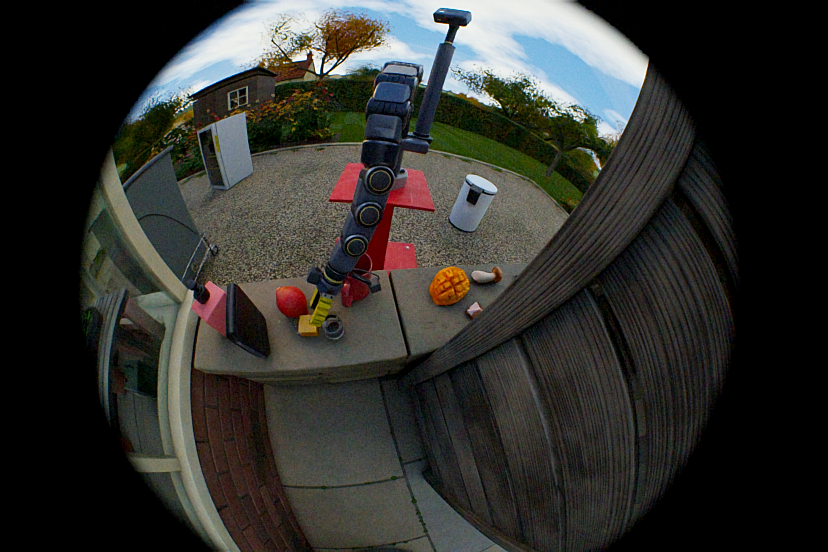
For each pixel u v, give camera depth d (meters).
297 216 1.255
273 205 1.287
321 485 0.483
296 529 0.235
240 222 1.111
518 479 0.155
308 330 0.373
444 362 0.360
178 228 0.471
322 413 0.705
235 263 0.912
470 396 0.299
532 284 0.161
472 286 0.578
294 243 1.103
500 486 0.185
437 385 0.438
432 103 0.417
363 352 0.400
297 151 2.096
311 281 0.318
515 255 1.529
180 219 0.472
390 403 0.806
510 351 0.211
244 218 1.144
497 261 1.413
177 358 0.214
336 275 0.319
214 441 0.222
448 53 0.257
